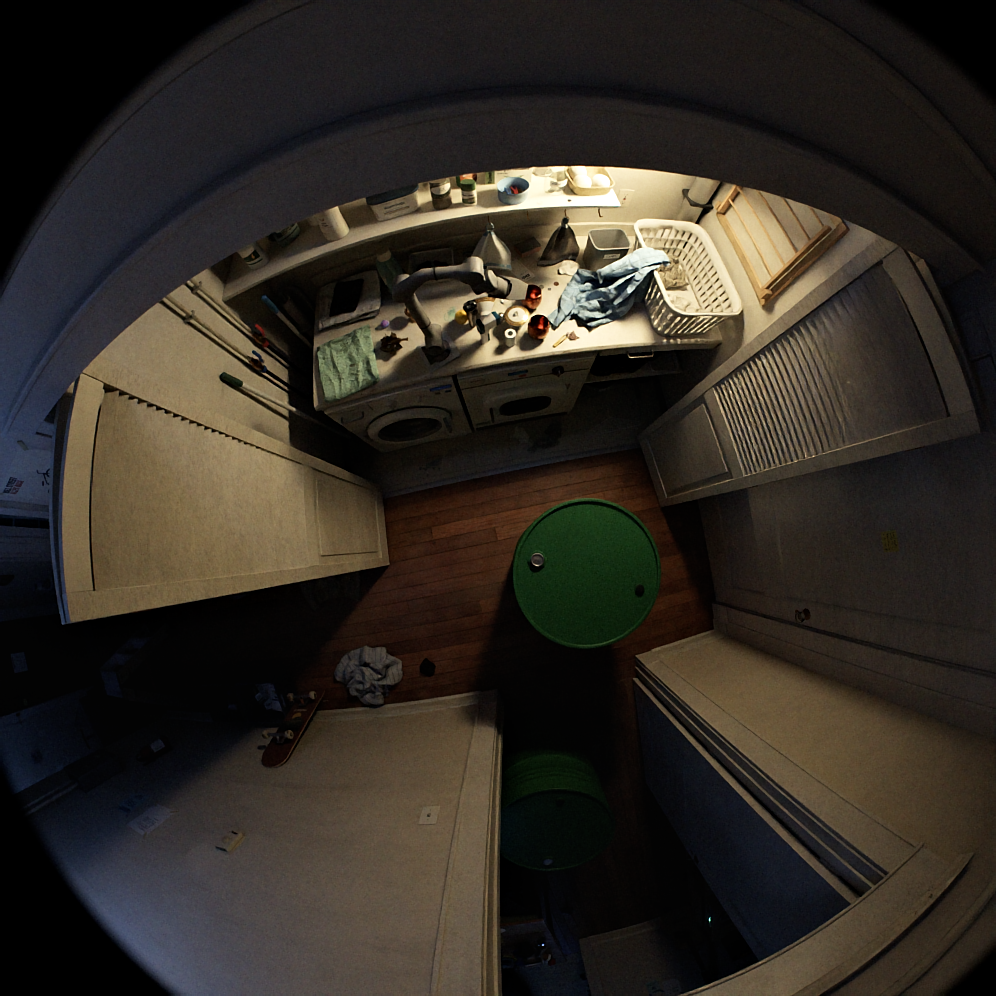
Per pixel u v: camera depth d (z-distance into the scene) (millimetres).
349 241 940
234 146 130
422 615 2239
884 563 1040
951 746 582
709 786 1298
